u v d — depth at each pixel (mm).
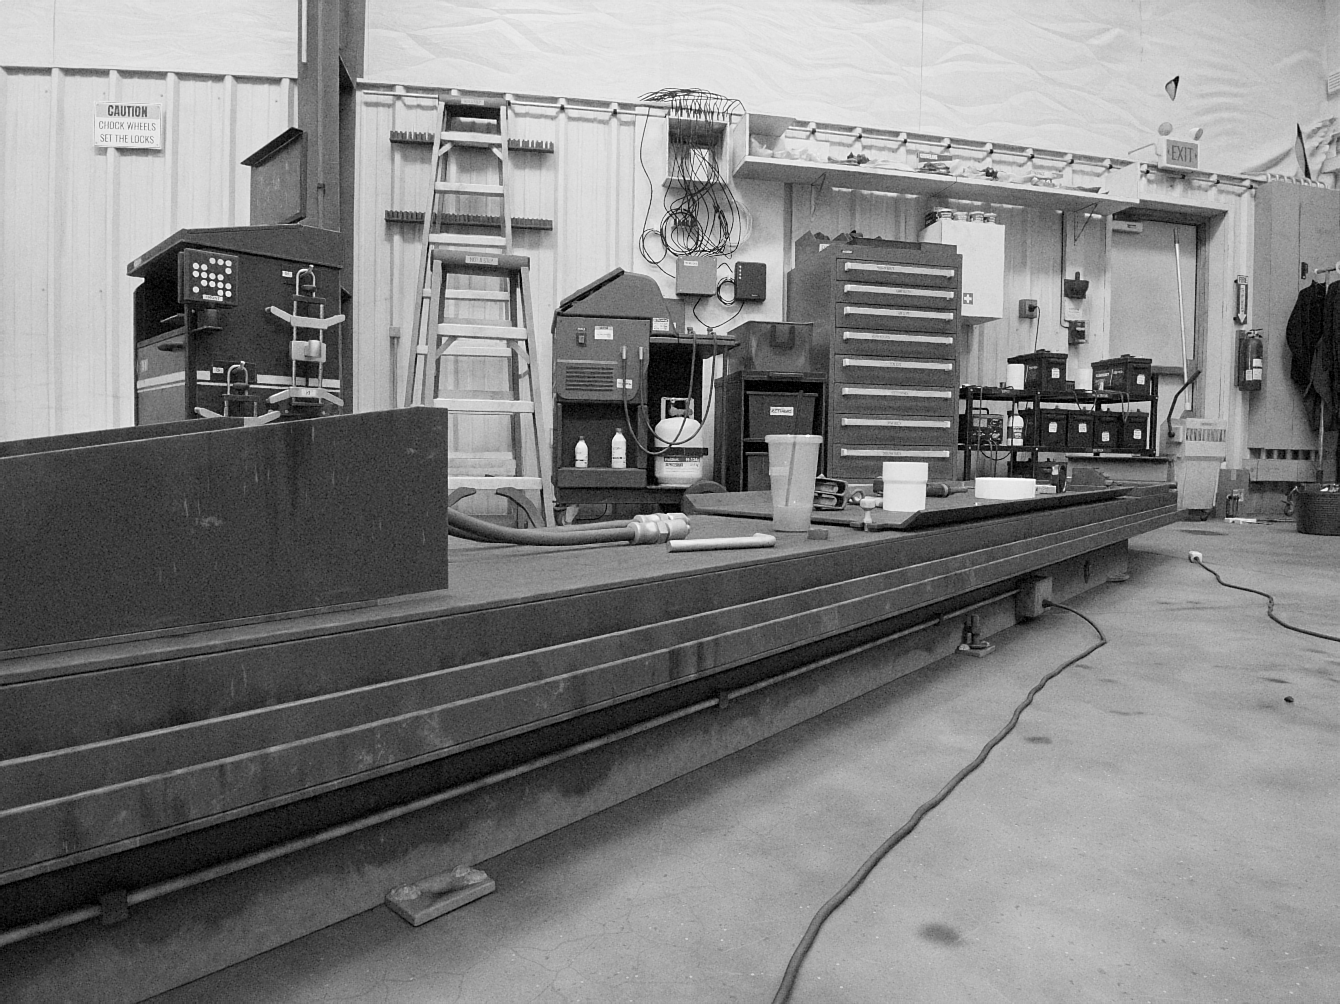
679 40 4793
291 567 601
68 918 479
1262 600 2128
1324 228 5404
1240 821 820
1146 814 843
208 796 470
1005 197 4899
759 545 1094
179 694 510
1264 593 2195
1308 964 574
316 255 2902
